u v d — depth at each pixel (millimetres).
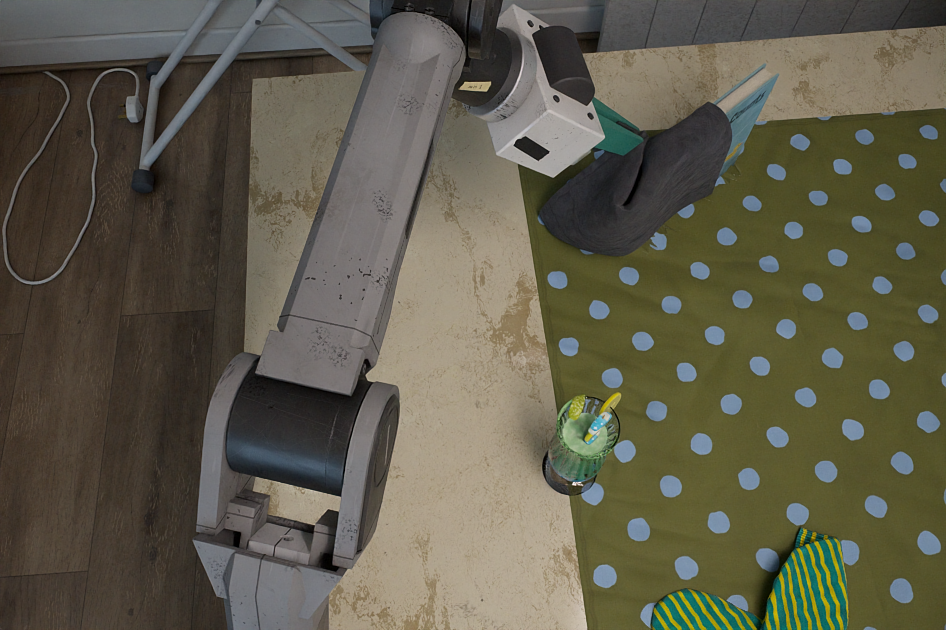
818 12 1586
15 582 1402
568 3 1836
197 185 1747
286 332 389
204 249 1679
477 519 721
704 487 730
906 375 774
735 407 762
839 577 680
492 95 578
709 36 1665
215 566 387
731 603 685
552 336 794
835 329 795
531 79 581
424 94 443
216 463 380
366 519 385
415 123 435
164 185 1747
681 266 826
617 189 711
